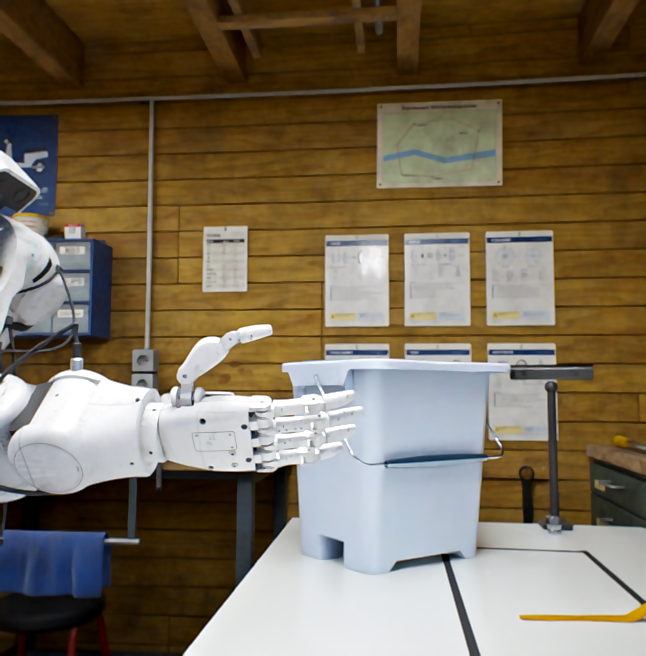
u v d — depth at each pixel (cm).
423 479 121.5
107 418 64.5
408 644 84.4
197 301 259.7
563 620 93.6
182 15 251.7
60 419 64.4
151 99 266.0
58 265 116.8
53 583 187.4
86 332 256.1
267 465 67.7
